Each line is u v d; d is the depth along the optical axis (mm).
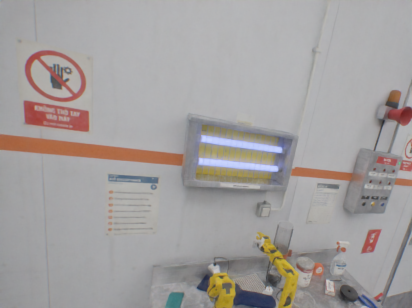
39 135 832
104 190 973
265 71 1106
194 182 996
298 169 1367
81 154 901
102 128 904
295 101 1223
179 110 1000
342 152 1474
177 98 983
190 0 897
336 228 1677
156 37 888
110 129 916
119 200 1006
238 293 1163
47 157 861
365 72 1357
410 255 2253
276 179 1264
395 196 1862
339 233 1709
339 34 1211
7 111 779
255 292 1197
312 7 1107
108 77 864
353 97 1376
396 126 1571
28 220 895
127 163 979
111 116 905
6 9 710
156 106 959
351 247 1824
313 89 1246
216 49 988
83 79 834
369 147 1564
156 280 1105
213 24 955
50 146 854
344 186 1578
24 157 833
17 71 758
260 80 1109
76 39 796
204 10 927
